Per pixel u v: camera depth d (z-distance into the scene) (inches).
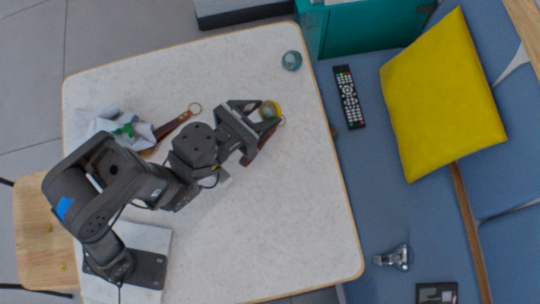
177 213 35.26
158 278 32.84
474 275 44.36
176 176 29.65
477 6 36.79
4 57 73.00
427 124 41.56
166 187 26.56
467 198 49.18
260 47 39.52
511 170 36.87
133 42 73.06
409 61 43.32
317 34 54.26
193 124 28.15
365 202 46.67
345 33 53.24
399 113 45.24
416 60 42.35
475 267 47.21
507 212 39.96
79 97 38.25
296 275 33.89
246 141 30.75
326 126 37.41
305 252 34.41
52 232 45.90
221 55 39.30
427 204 46.56
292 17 74.22
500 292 40.69
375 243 45.42
